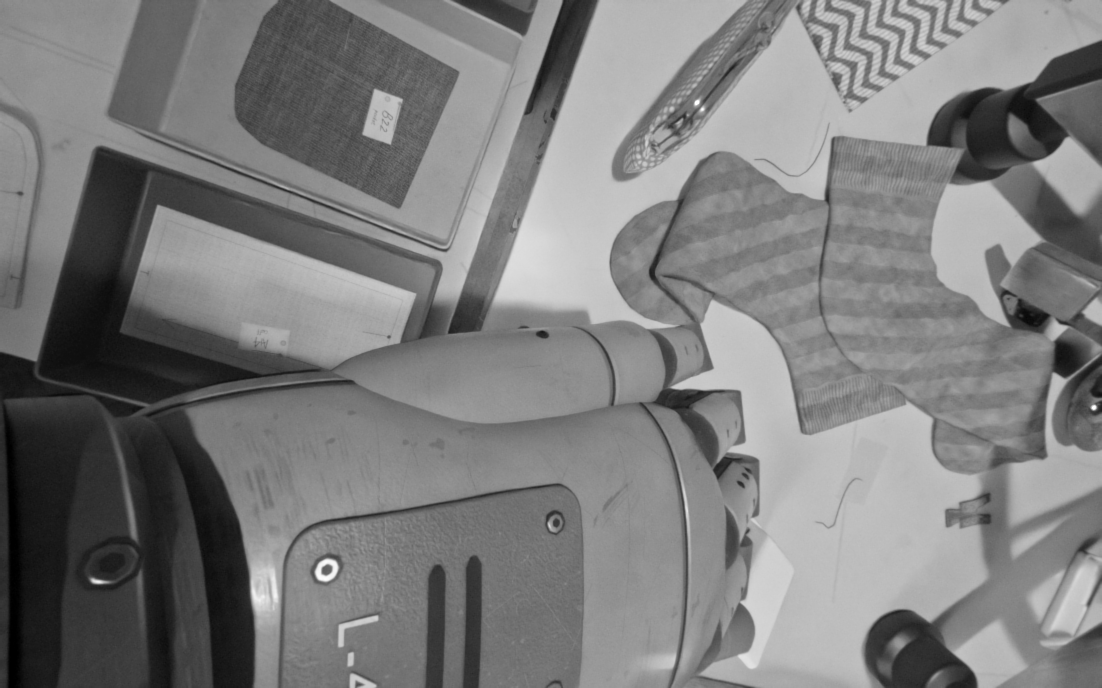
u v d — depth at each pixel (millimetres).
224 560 51
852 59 265
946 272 297
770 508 299
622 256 257
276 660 52
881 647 310
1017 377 286
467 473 66
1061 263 260
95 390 411
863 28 264
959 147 268
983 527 327
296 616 52
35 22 420
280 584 52
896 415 304
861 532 312
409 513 59
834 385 288
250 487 54
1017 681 268
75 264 404
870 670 319
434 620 58
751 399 287
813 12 258
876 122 277
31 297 446
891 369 286
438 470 64
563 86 908
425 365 73
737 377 284
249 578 51
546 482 72
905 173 276
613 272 260
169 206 451
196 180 402
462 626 61
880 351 281
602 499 75
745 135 265
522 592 65
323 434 60
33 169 429
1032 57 287
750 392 286
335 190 472
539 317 260
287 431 59
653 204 262
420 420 68
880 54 267
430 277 497
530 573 66
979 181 277
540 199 252
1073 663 261
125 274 453
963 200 292
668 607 81
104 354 459
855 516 309
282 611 51
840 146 269
